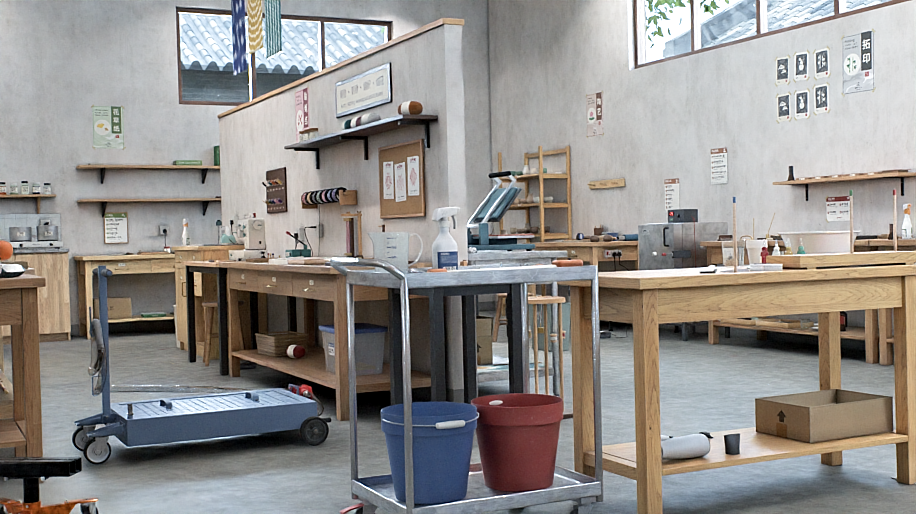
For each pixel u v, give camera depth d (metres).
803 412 3.787
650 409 3.387
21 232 10.407
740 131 9.117
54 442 5.103
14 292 4.185
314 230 7.471
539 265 3.306
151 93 11.295
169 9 11.368
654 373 3.392
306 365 6.419
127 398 6.472
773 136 8.774
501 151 12.787
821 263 3.664
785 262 3.686
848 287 3.760
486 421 3.349
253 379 7.194
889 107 7.739
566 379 6.812
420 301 6.033
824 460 4.222
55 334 10.389
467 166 12.876
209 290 8.437
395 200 6.268
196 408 4.825
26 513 3.401
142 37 11.252
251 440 5.017
